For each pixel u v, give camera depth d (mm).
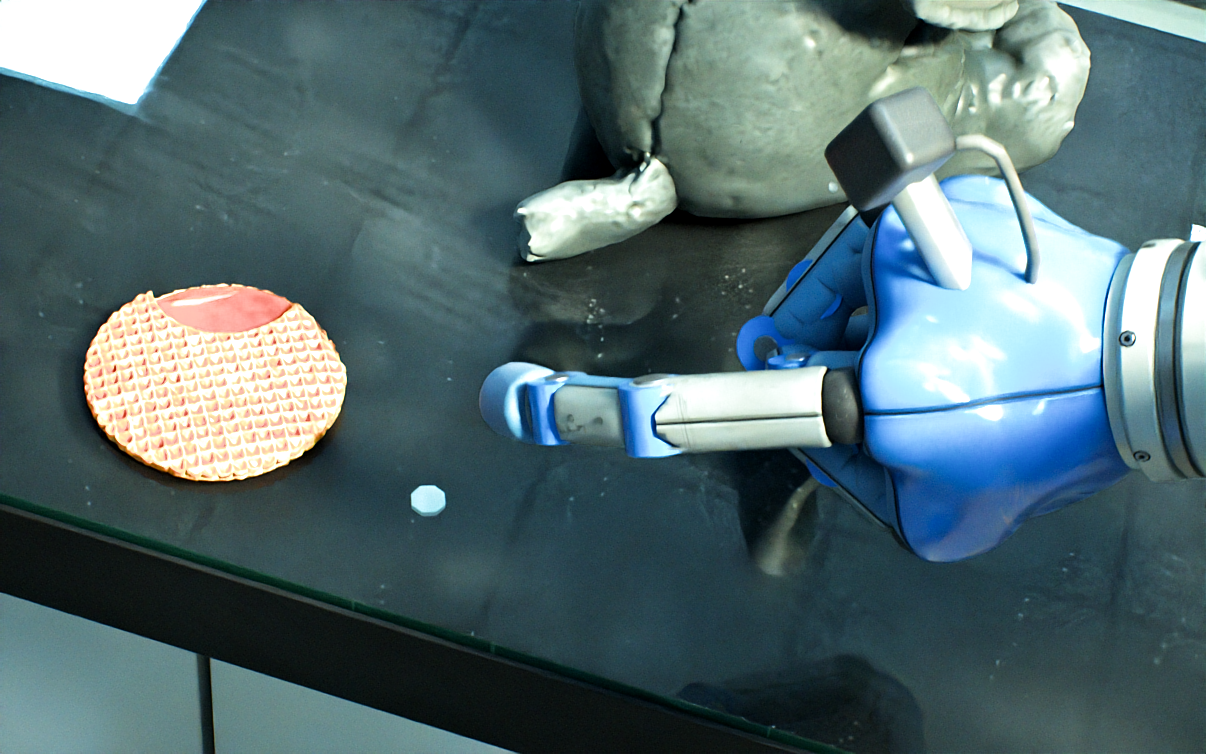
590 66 754
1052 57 771
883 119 512
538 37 853
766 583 704
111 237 769
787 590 703
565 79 840
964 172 788
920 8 684
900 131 512
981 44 780
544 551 704
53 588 711
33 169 785
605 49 744
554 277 777
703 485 726
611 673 678
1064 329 556
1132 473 746
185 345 719
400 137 812
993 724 679
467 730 701
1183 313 545
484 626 684
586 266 781
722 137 733
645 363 756
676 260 787
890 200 532
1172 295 549
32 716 822
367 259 774
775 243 797
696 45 722
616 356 757
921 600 706
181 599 694
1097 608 710
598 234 758
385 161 804
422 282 769
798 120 728
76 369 731
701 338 766
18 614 773
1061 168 836
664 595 697
